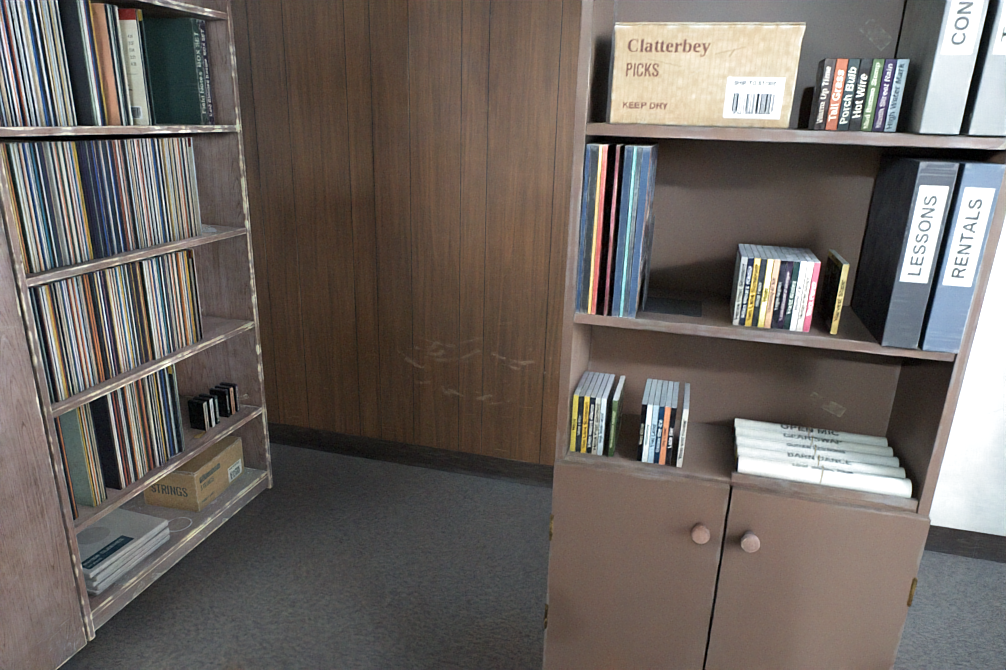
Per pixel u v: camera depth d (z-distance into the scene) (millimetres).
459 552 2437
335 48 2570
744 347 1487
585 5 1133
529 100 2439
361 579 2281
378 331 2883
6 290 1622
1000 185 1040
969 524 2470
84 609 1952
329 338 2955
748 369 1499
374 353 2917
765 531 1302
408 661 1946
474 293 2714
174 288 2215
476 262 2674
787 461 1334
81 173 1833
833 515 1257
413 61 2508
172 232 2186
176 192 2173
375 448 3058
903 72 1072
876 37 1257
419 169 2623
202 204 2495
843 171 1336
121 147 1959
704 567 1359
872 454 1351
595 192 1222
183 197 2213
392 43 2508
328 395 3044
